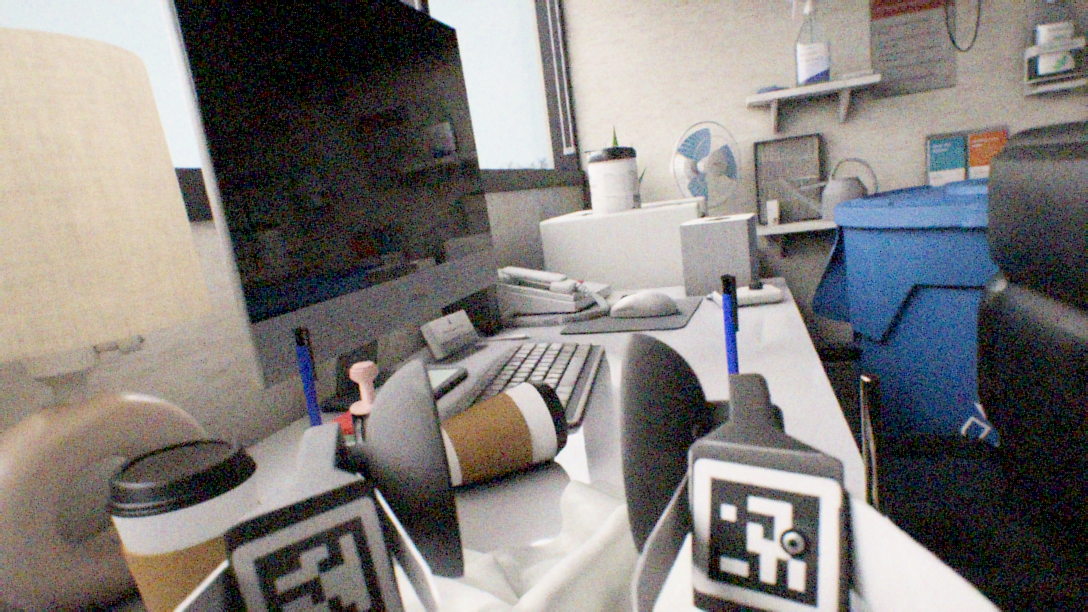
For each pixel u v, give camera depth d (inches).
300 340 18.95
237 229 19.98
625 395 4.16
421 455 4.11
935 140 79.23
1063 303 28.35
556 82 89.86
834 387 89.22
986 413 37.36
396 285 28.63
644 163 89.83
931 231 45.69
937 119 79.25
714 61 84.67
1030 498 31.86
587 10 87.64
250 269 20.30
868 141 81.77
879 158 81.84
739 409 3.89
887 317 50.63
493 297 43.18
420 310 30.47
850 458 18.63
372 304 26.67
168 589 12.16
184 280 15.47
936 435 39.28
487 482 20.19
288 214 22.26
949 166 79.41
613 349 34.51
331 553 3.42
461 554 4.23
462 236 35.77
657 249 53.82
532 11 89.64
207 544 12.19
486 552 16.17
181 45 18.77
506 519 17.70
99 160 13.68
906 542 2.72
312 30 24.61
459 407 26.11
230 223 19.74
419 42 33.12
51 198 12.98
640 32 86.39
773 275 88.30
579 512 15.17
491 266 39.45
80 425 15.30
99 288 13.56
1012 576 25.97
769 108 84.06
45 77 12.95
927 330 48.23
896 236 48.18
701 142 78.89
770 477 3.30
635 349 4.43
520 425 19.64
